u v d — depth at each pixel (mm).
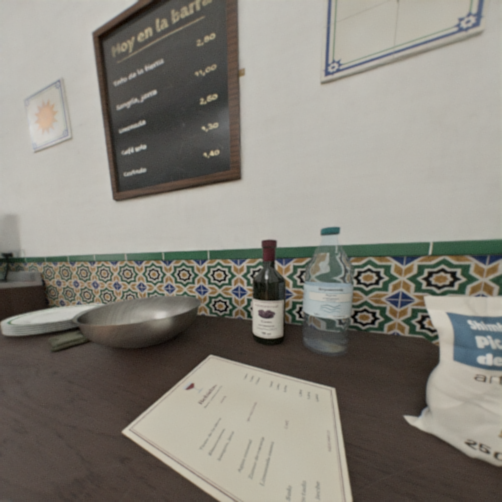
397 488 120
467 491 118
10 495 118
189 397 202
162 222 600
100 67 566
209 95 476
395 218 392
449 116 341
